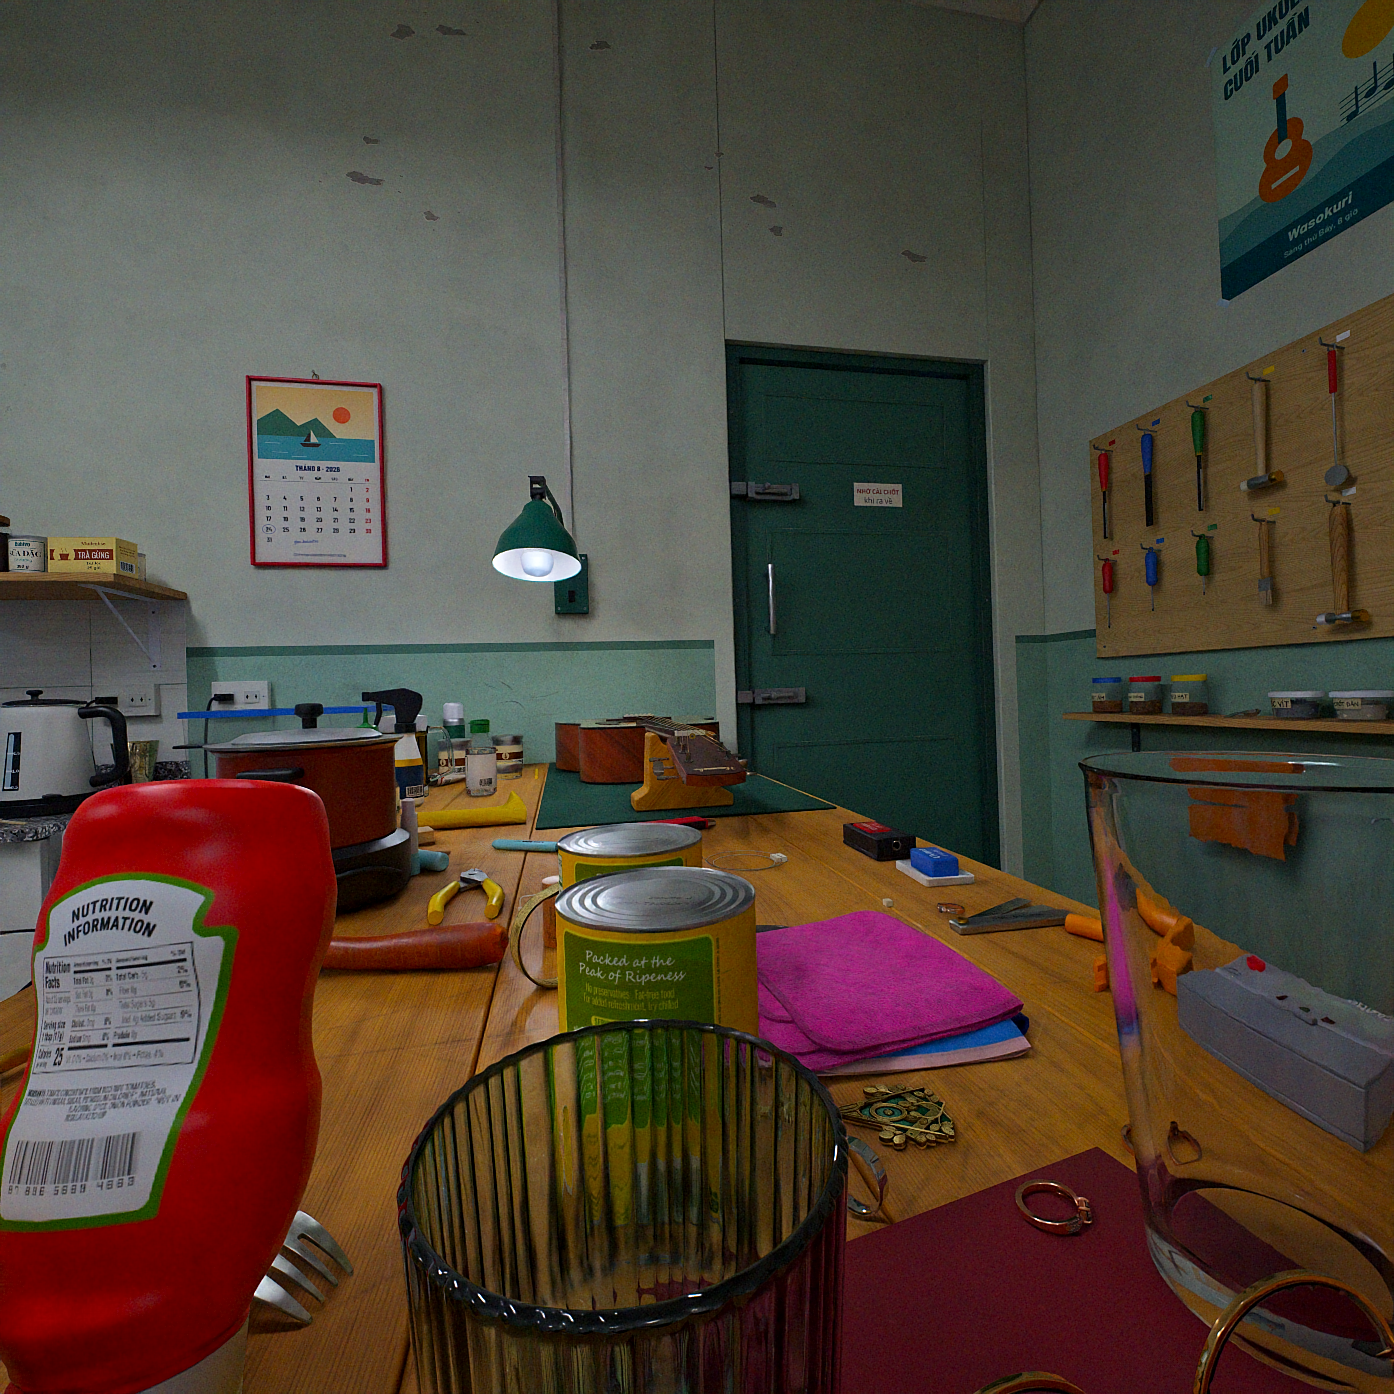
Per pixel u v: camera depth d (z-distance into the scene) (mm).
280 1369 178
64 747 1303
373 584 1704
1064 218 1977
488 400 1768
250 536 1633
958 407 2108
